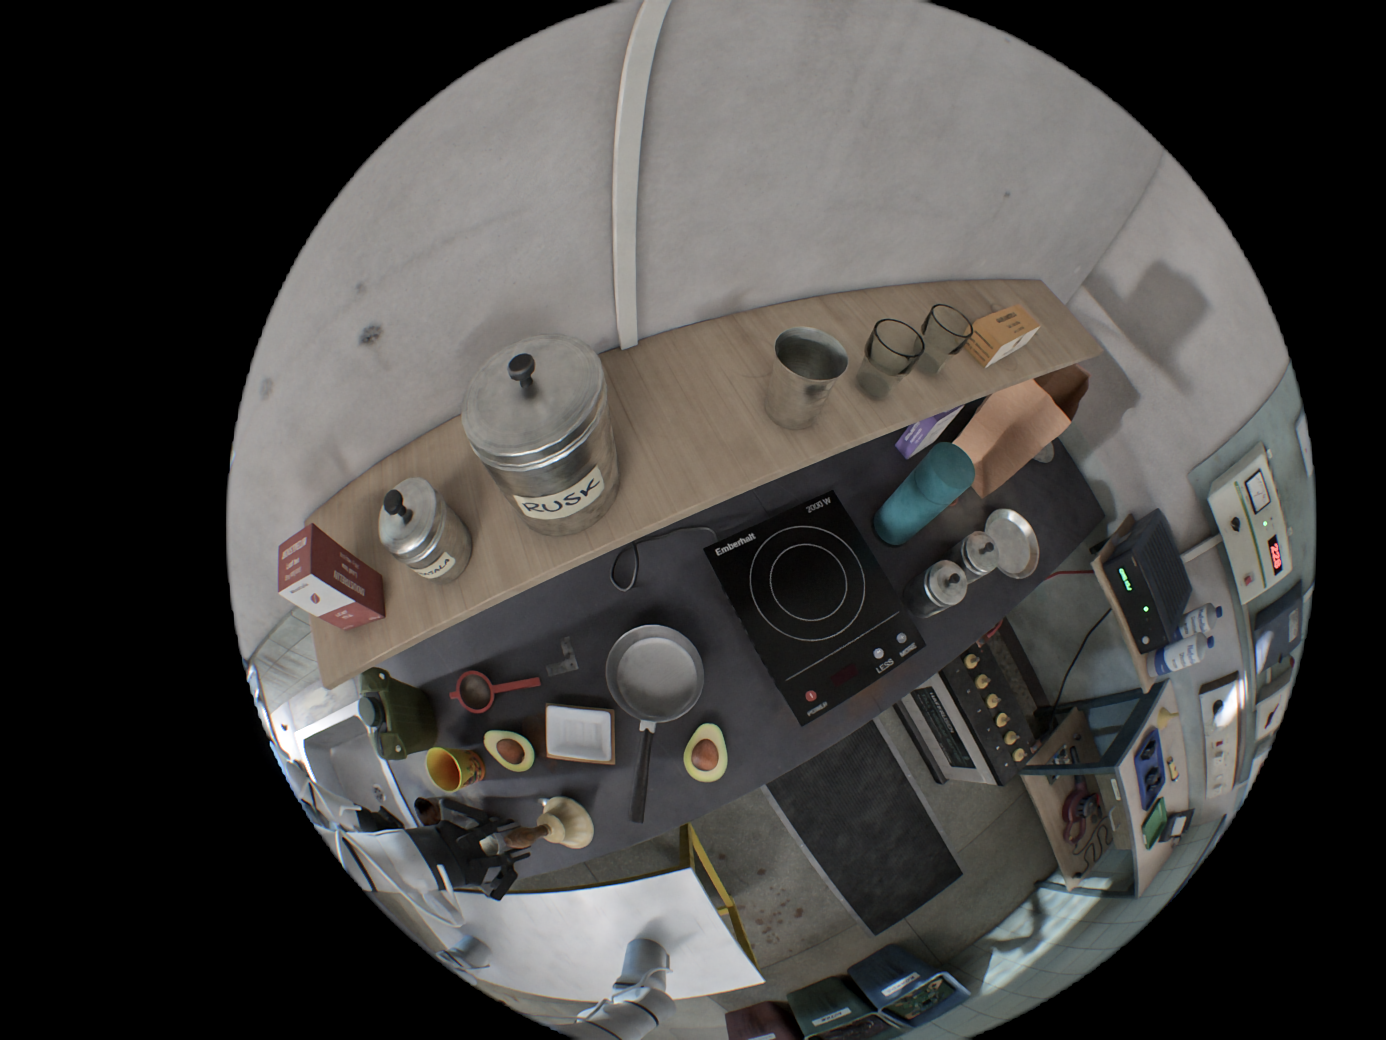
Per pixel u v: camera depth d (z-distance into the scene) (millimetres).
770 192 369
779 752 750
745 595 787
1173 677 985
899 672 847
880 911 1275
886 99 276
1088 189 487
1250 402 499
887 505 882
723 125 267
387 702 474
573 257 332
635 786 595
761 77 222
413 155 116
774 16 141
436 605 328
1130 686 1195
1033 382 753
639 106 205
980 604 937
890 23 151
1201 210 297
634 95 191
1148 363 818
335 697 548
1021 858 1422
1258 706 472
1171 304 647
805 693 739
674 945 646
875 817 1456
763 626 772
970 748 1275
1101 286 841
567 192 263
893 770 1543
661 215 340
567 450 277
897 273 592
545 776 647
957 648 887
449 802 306
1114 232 673
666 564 847
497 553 360
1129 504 1059
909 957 1017
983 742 1203
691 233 379
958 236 554
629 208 303
